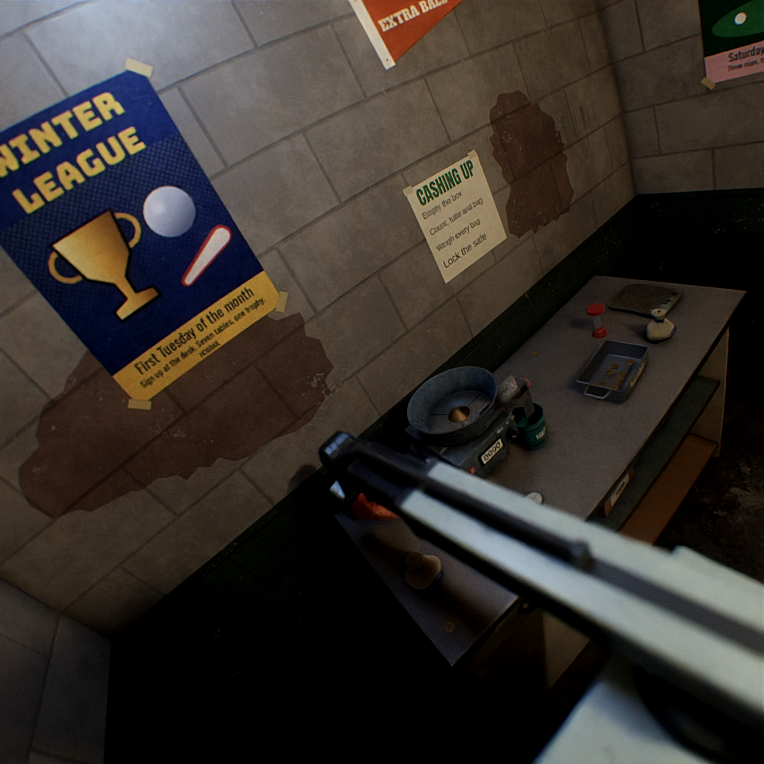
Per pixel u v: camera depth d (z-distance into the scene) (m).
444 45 0.966
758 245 1.327
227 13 0.698
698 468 1.474
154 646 0.978
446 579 0.860
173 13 0.650
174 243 0.780
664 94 1.262
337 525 1.206
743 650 0.248
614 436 0.946
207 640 1.065
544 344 1.371
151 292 0.782
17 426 0.700
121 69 0.637
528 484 0.962
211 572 1.019
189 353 0.857
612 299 1.357
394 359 1.156
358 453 0.628
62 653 0.748
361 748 1.309
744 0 0.916
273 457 1.035
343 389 1.094
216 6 0.683
